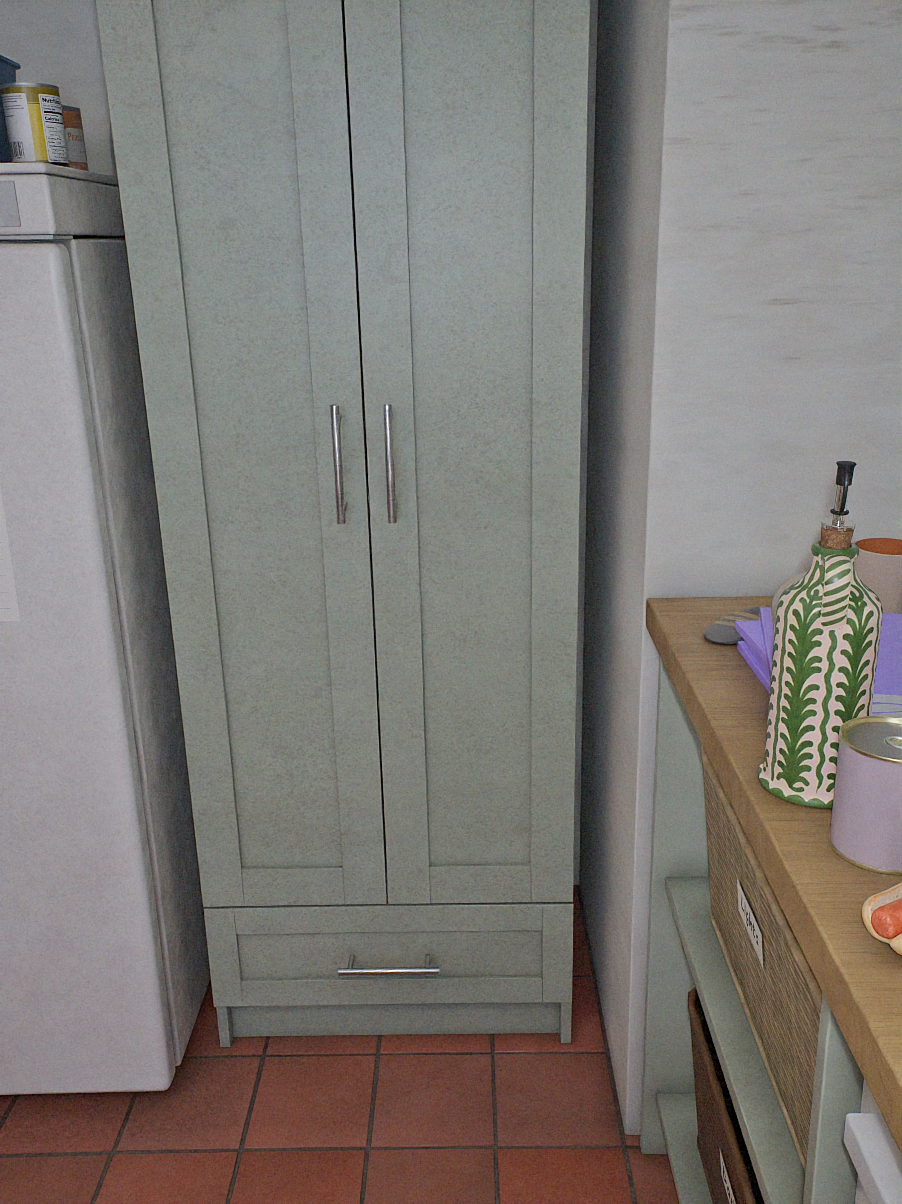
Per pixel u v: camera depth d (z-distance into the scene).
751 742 0.977
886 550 1.327
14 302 1.336
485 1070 1.820
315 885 1.755
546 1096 1.763
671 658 1.211
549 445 1.513
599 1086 1.781
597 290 1.828
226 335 1.478
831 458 1.335
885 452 1.332
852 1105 0.786
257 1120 1.732
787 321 1.282
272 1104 1.762
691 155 1.224
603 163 1.730
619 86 1.548
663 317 1.282
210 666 1.631
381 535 1.559
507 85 1.372
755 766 0.933
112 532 1.499
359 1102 1.761
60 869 1.602
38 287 1.330
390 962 1.812
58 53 1.815
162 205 1.417
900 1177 0.679
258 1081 1.813
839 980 0.678
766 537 1.369
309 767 1.694
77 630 1.477
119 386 1.535
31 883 1.611
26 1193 1.618
